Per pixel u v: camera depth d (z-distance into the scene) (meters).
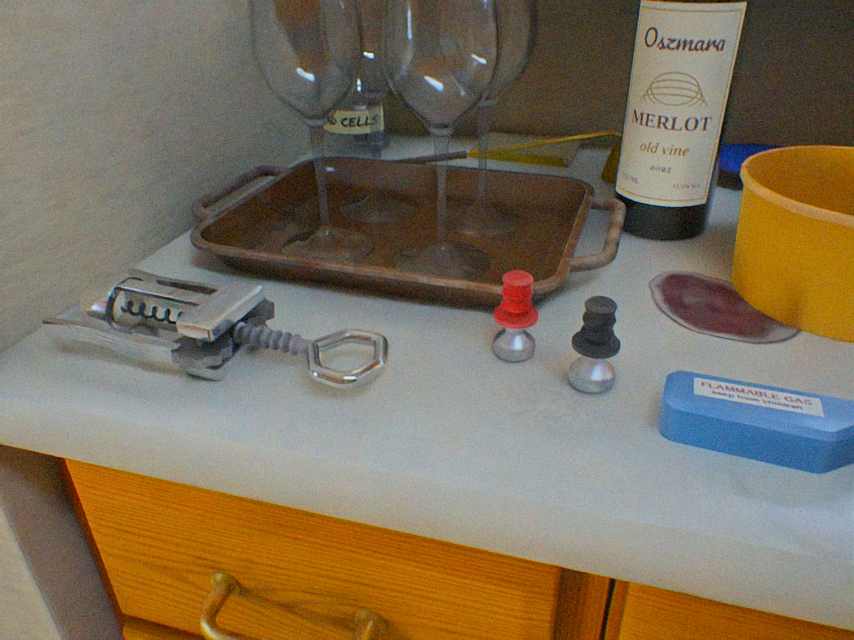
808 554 0.263
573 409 0.342
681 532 0.275
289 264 0.453
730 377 0.365
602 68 0.715
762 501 0.286
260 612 0.425
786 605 0.274
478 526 0.301
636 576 0.289
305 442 0.321
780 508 0.283
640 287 0.456
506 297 0.363
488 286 0.404
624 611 0.344
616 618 0.366
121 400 0.351
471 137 0.785
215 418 0.337
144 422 0.338
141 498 0.401
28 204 0.400
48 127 0.407
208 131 0.562
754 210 0.412
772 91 0.681
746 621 0.314
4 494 0.411
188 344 0.360
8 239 0.390
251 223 0.536
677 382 0.324
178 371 0.375
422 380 0.365
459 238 0.521
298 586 0.400
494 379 0.366
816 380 0.362
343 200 0.596
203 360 0.349
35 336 0.409
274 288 0.461
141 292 0.382
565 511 0.286
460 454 0.313
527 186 0.584
